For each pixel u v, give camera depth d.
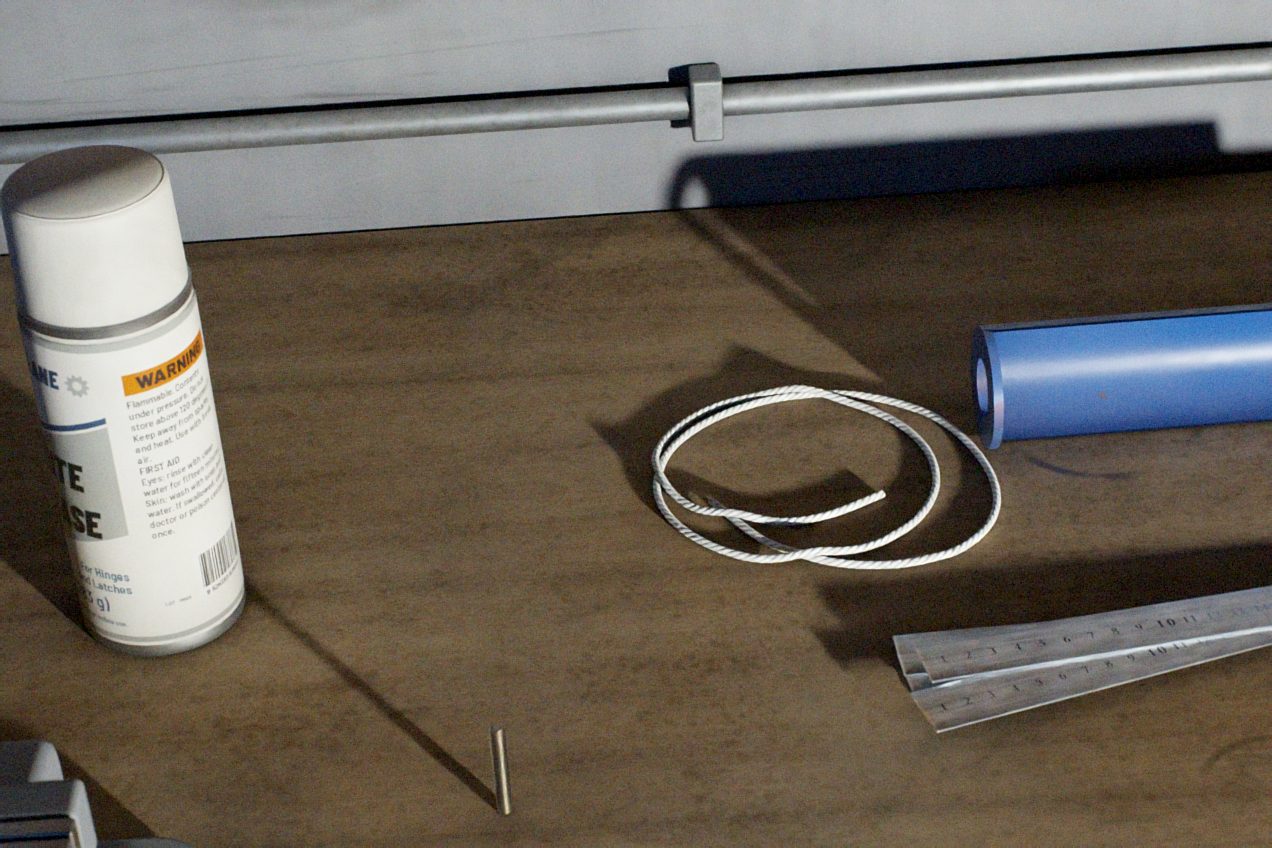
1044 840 0.882
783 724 0.942
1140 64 1.245
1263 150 1.292
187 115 1.251
